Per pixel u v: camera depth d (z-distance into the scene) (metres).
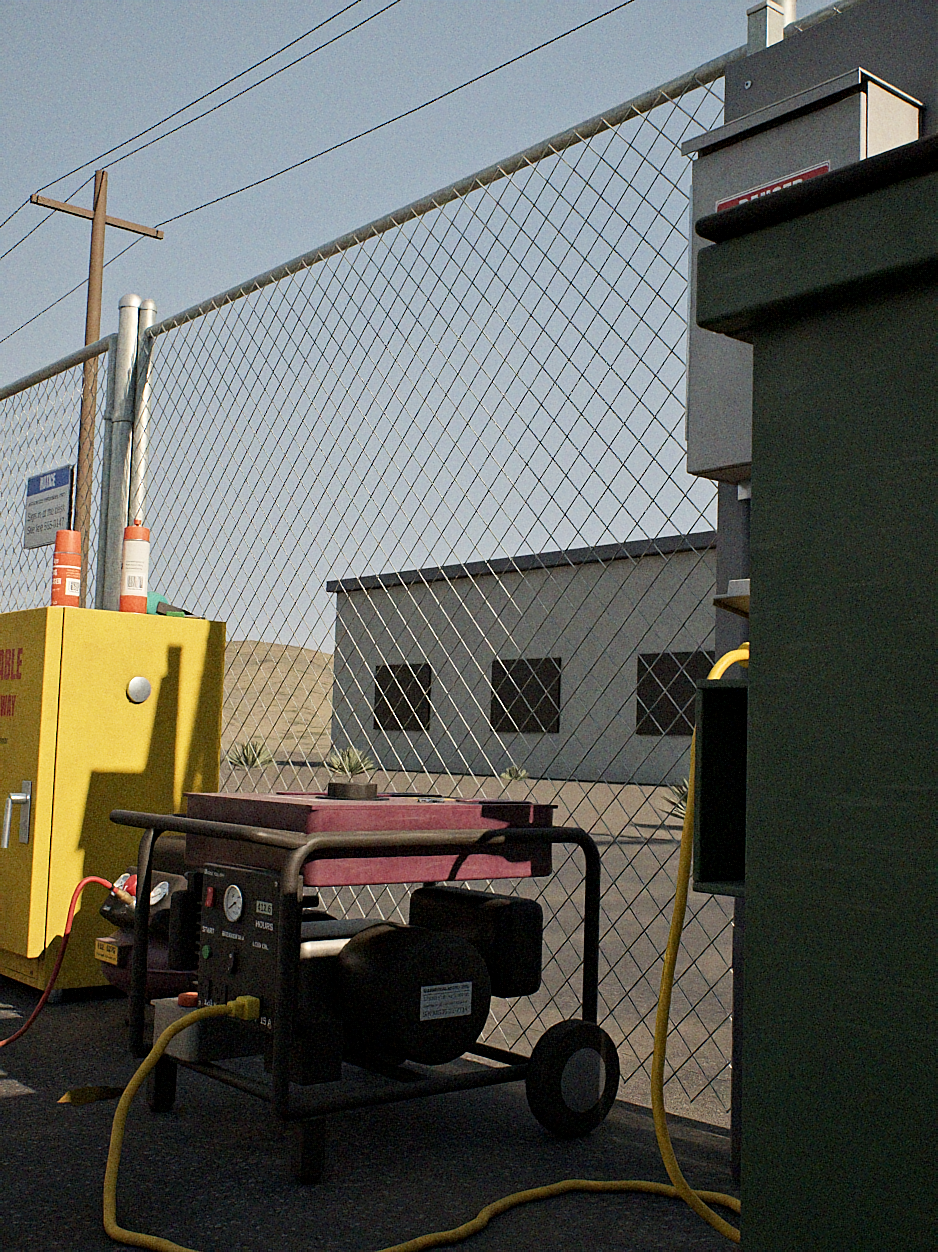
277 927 1.910
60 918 3.087
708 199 2.023
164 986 2.656
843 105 1.847
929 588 0.870
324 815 1.975
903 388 0.896
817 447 0.946
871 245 0.889
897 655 0.884
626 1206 1.838
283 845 1.891
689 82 2.423
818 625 0.934
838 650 0.919
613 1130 2.205
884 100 1.858
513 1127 2.204
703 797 1.081
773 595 0.965
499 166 2.821
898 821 0.874
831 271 0.912
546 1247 1.676
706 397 1.996
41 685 3.097
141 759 3.230
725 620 2.121
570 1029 2.153
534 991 2.258
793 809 0.938
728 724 1.105
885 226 0.881
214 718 3.358
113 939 2.752
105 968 2.744
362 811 2.018
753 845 0.962
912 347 0.894
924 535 0.876
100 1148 2.020
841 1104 0.890
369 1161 1.999
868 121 1.832
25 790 3.111
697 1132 2.209
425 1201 1.831
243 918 1.982
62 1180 1.869
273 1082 1.872
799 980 0.923
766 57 2.145
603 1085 2.187
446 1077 2.060
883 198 0.884
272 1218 1.747
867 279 0.893
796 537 0.954
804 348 0.961
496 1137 2.144
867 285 0.902
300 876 1.934
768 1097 0.935
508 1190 1.888
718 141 1.997
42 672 3.098
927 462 0.878
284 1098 1.869
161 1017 2.147
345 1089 2.411
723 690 1.100
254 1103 2.299
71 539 3.292
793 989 0.926
